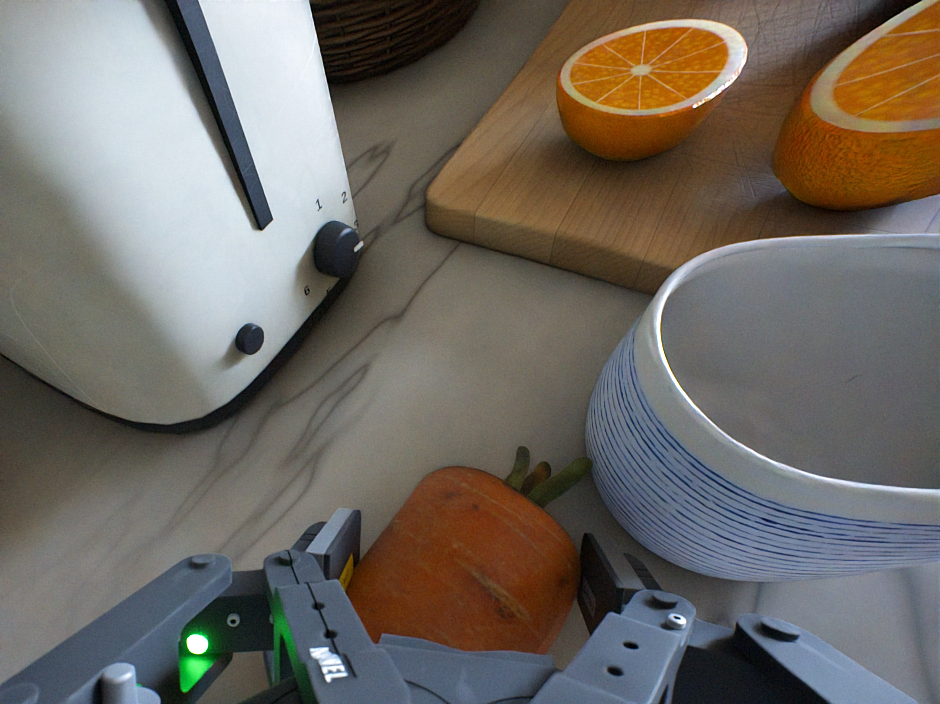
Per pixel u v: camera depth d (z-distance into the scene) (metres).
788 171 0.224
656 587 0.126
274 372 0.244
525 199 0.265
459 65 0.384
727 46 0.245
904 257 0.151
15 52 0.120
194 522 0.219
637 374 0.148
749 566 0.148
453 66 0.385
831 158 0.210
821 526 0.127
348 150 0.343
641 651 0.083
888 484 0.173
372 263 0.286
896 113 0.205
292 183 0.204
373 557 0.151
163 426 0.228
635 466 0.155
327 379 0.249
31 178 0.133
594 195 0.261
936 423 0.166
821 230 0.231
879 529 0.124
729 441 0.124
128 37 0.134
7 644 0.202
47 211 0.139
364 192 0.318
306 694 0.073
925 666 0.169
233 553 0.210
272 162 0.190
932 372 0.164
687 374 0.213
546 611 0.138
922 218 0.226
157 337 0.186
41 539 0.223
